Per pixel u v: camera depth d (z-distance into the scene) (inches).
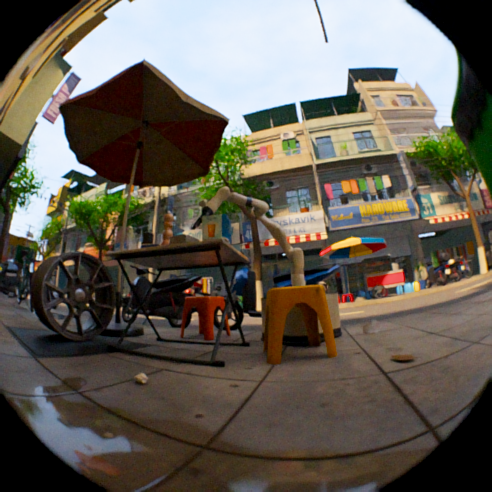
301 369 28.44
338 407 14.95
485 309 27.26
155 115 82.09
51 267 38.34
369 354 29.59
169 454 9.11
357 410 13.47
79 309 44.33
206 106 71.35
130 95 66.41
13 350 18.03
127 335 57.57
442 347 20.83
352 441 9.17
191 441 11.19
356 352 32.56
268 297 41.07
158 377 25.58
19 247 96.83
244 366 32.23
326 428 11.87
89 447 6.88
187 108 75.31
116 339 51.35
